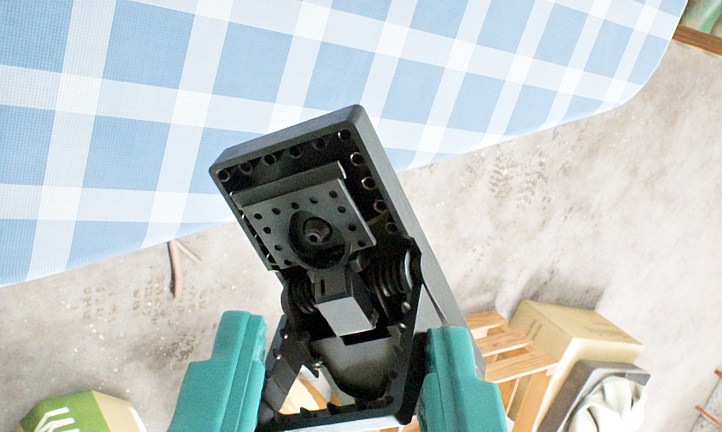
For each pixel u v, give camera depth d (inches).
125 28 11.08
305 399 65.56
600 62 17.61
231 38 12.10
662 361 112.25
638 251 92.94
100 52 11.04
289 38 12.69
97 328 53.93
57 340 52.54
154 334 57.03
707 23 68.30
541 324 80.66
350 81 13.81
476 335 80.62
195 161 12.76
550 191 76.99
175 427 5.88
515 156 71.31
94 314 53.26
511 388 79.38
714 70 83.85
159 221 12.90
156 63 11.59
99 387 56.42
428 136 15.57
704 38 63.88
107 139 11.71
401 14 13.77
